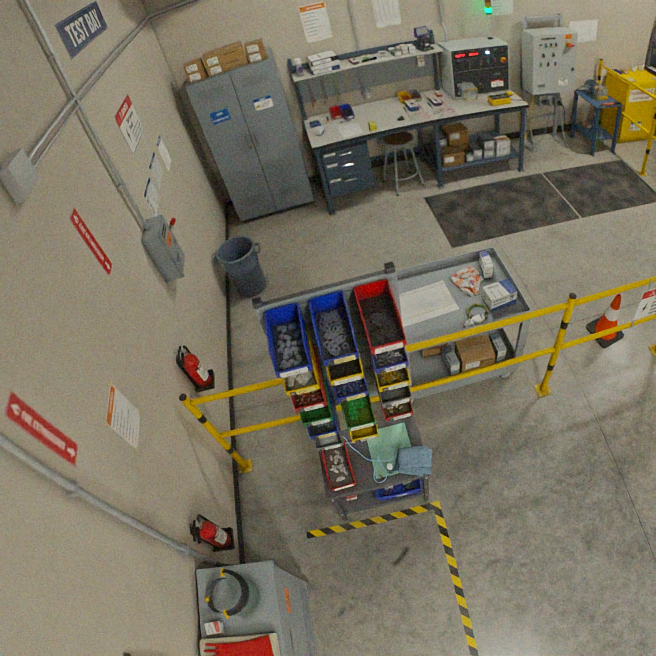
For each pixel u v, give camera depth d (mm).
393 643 2400
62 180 1859
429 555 2712
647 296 2491
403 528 2868
